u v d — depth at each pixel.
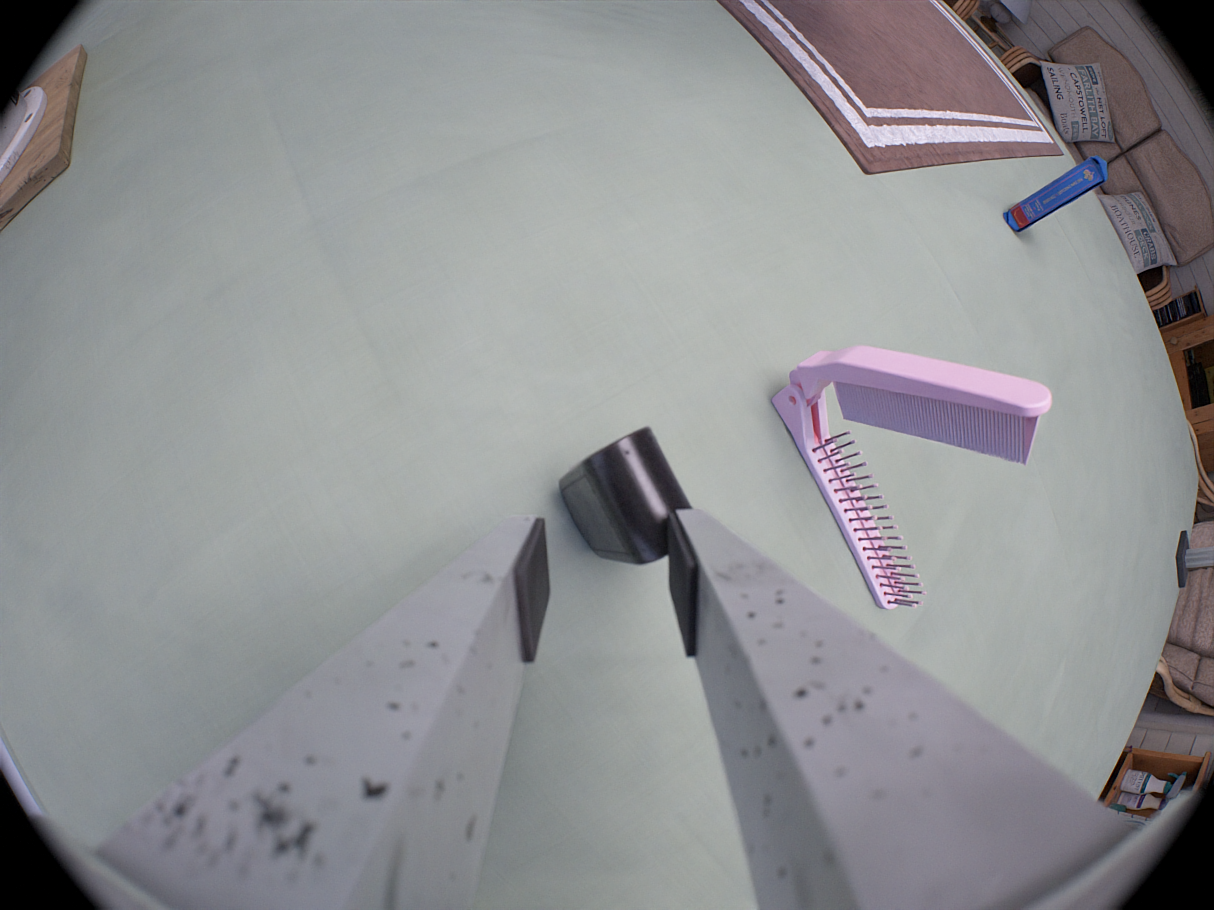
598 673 0.178
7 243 0.126
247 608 0.150
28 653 0.107
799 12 0.302
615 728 0.176
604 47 0.239
